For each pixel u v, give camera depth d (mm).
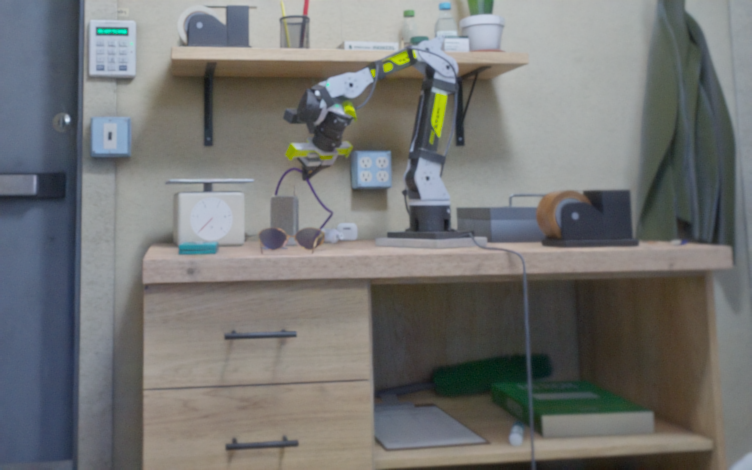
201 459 1384
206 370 1402
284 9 2096
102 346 1929
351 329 1447
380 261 1428
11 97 2141
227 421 1398
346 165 2072
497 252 1461
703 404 1583
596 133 2181
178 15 2054
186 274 1377
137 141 2003
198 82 2042
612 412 1608
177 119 2024
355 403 1433
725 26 2274
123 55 1996
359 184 2014
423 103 1736
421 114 1731
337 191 2061
